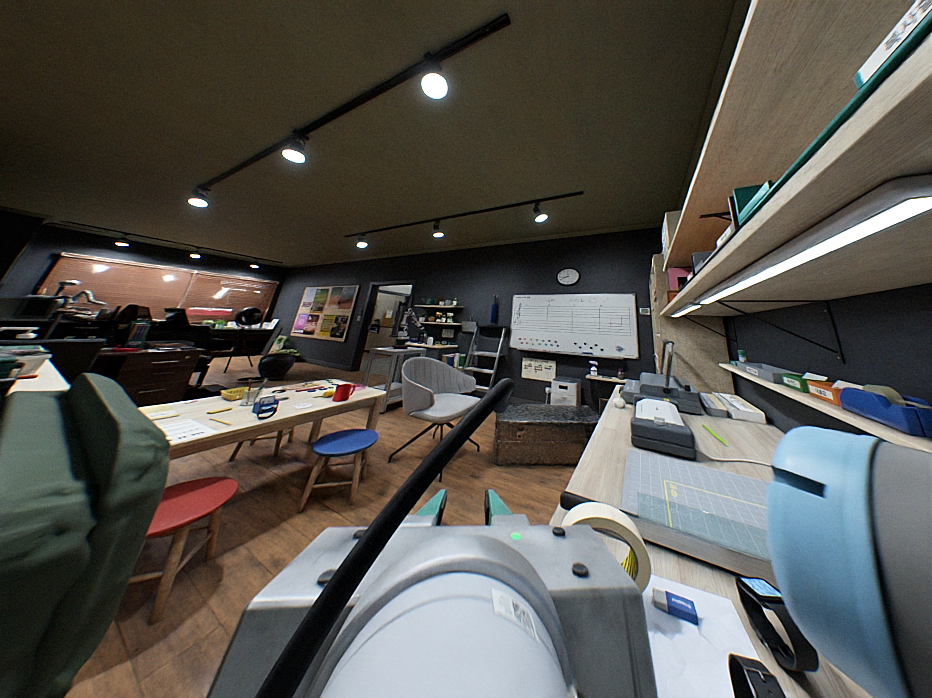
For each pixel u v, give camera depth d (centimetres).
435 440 201.9
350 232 376.4
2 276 337.8
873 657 5.3
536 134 166.6
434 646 5.6
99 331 229.5
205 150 199.7
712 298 63.5
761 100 42.8
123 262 447.5
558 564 10.1
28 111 167.7
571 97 138.6
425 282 429.3
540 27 106.8
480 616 6.3
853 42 33.9
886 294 50.2
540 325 316.3
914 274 37.7
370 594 7.6
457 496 138.1
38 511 22.4
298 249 488.6
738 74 38.7
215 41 118.6
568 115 150.5
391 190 247.9
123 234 443.7
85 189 277.3
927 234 23.8
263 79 136.7
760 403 109.2
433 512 14.8
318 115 159.4
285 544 104.4
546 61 120.4
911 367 46.4
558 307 313.0
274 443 185.2
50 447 31.6
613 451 71.3
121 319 244.3
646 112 145.8
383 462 167.4
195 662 68.2
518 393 304.9
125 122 173.5
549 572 9.6
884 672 5.2
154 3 104.9
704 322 149.9
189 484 100.3
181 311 298.8
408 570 7.7
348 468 158.9
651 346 259.8
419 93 140.6
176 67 132.2
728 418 104.3
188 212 328.9
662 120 150.8
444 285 408.5
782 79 39.1
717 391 138.3
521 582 7.8
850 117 13.4
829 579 6.0
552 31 108.1
